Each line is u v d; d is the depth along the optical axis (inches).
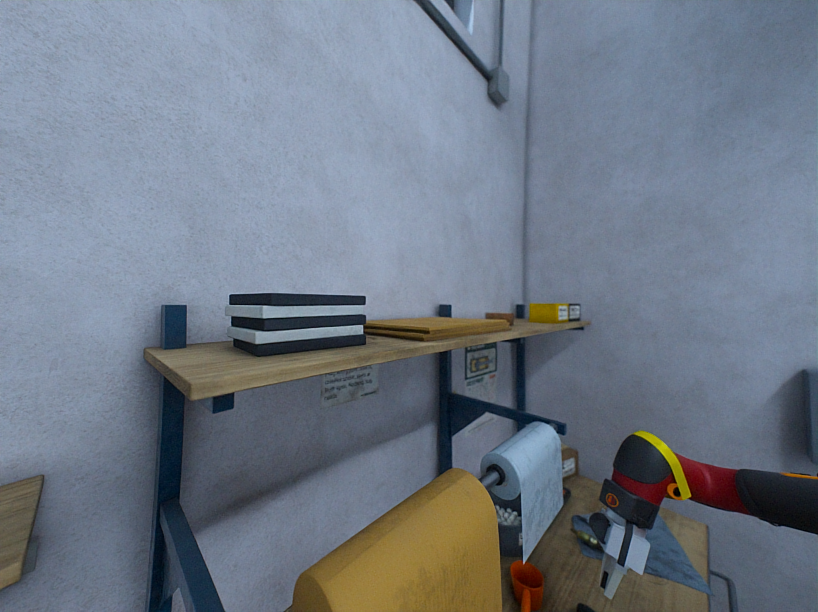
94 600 21.33
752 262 47.45
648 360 55.13
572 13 64.84
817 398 41.82
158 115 23.28
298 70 30.98
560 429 34.34
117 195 21.67
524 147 69.76
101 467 21.23
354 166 35.69
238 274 26.75
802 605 45.42
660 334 54.05
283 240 29.57
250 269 27.43
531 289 69.06
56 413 19.87
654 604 35.66
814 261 44.04
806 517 22.47
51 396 19.72
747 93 48.41
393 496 40.22
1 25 18.88
